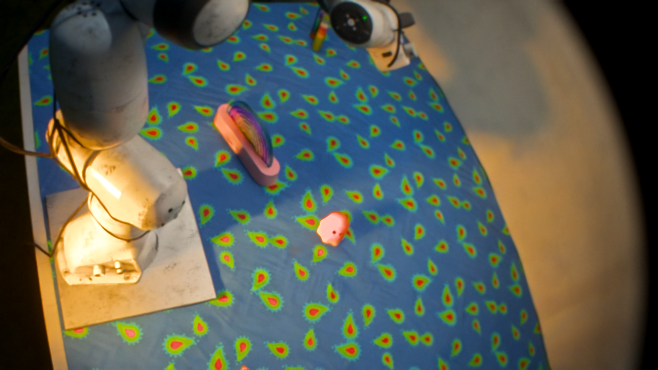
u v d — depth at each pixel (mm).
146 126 1102
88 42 386
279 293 973
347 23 540
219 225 1020
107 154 618
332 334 945
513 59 798
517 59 782
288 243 1007
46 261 999
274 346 939
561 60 619
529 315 948
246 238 1011
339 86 1156
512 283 977
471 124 1083
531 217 916
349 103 1137
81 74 418
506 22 759
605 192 606
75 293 959
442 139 1112
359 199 1043
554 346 876
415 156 1089
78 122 498
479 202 1050
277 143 1088
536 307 947
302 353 933
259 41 1204
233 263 993
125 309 949
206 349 938
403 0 1169
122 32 392
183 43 374
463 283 978
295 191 1047
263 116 1114
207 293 958
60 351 941
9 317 1850
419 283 978
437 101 1159
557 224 814
